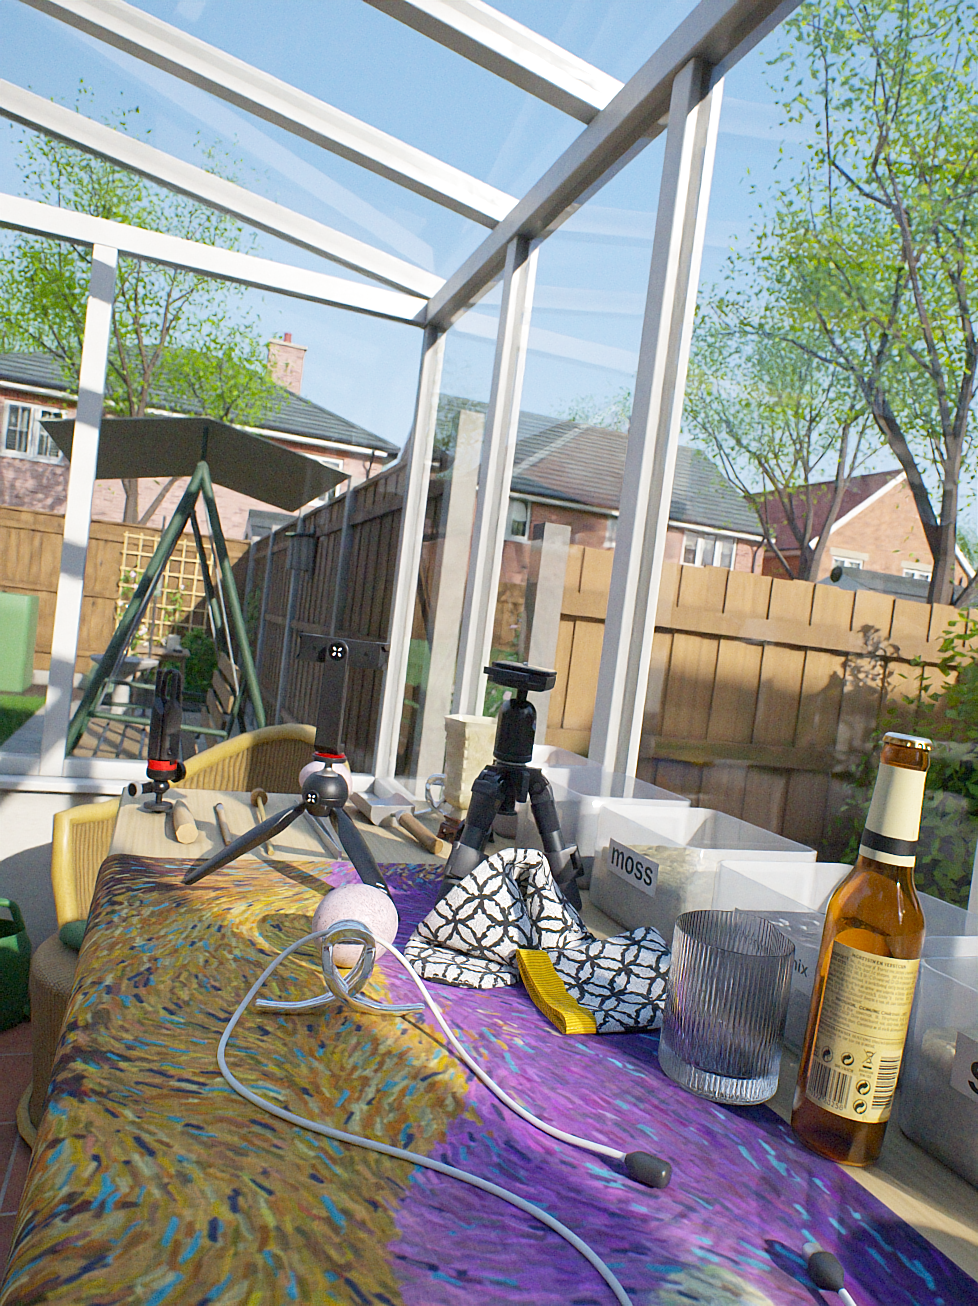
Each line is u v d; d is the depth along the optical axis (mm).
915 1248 408
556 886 740
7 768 2458
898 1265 395
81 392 2451
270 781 2275
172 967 614
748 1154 469
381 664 822
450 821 1075
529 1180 424
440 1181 415
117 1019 528
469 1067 525
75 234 2417
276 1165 412
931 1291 380
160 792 1029
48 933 2479
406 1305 337
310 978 624
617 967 653
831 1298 369
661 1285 364
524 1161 438
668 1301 356
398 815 1075
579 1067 542
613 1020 597
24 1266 332
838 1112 465
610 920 840
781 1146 481
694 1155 462
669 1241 392
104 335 2460
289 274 2614
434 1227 383
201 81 1961
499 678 817
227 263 2554
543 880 713
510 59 1618
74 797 2476
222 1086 473
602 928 814
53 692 2483
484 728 1046
